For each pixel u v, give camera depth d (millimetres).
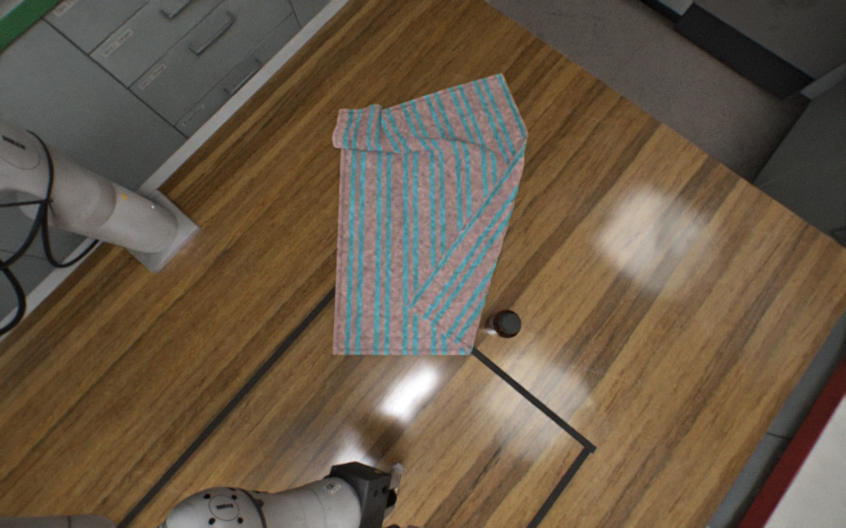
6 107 905
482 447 640
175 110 1258
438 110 754
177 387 663
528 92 764
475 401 654
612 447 638
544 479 630
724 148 1686
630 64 1769
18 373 670
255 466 638
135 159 1259
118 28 983
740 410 647
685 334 672
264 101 766
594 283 691
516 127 744
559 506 622
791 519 600
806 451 623
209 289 695
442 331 668
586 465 633
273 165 740
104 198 542
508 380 660
